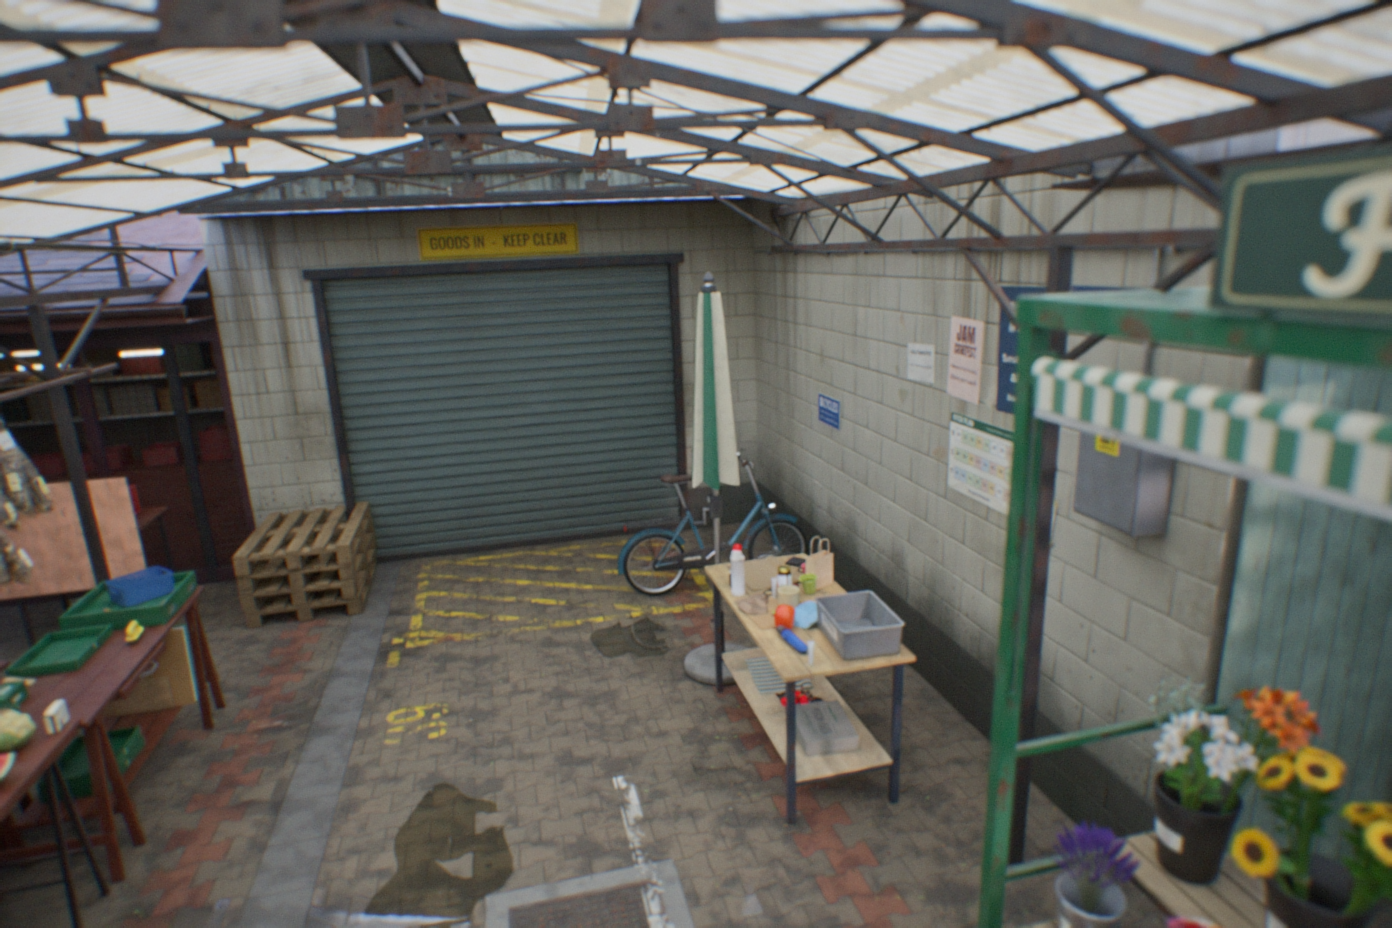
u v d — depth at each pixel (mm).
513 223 6796
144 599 4408
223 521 7254
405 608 6288
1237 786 2524
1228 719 2896
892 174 4387
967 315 4137
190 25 1520
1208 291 2372
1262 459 1587
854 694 4847
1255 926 2413
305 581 6097
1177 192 2798
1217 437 1684
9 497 3863
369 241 6566
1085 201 2642
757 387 7632
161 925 3308
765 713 4246
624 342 7339
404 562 7254
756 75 2877
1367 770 3152
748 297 7435
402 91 3813
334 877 3538
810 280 6114
